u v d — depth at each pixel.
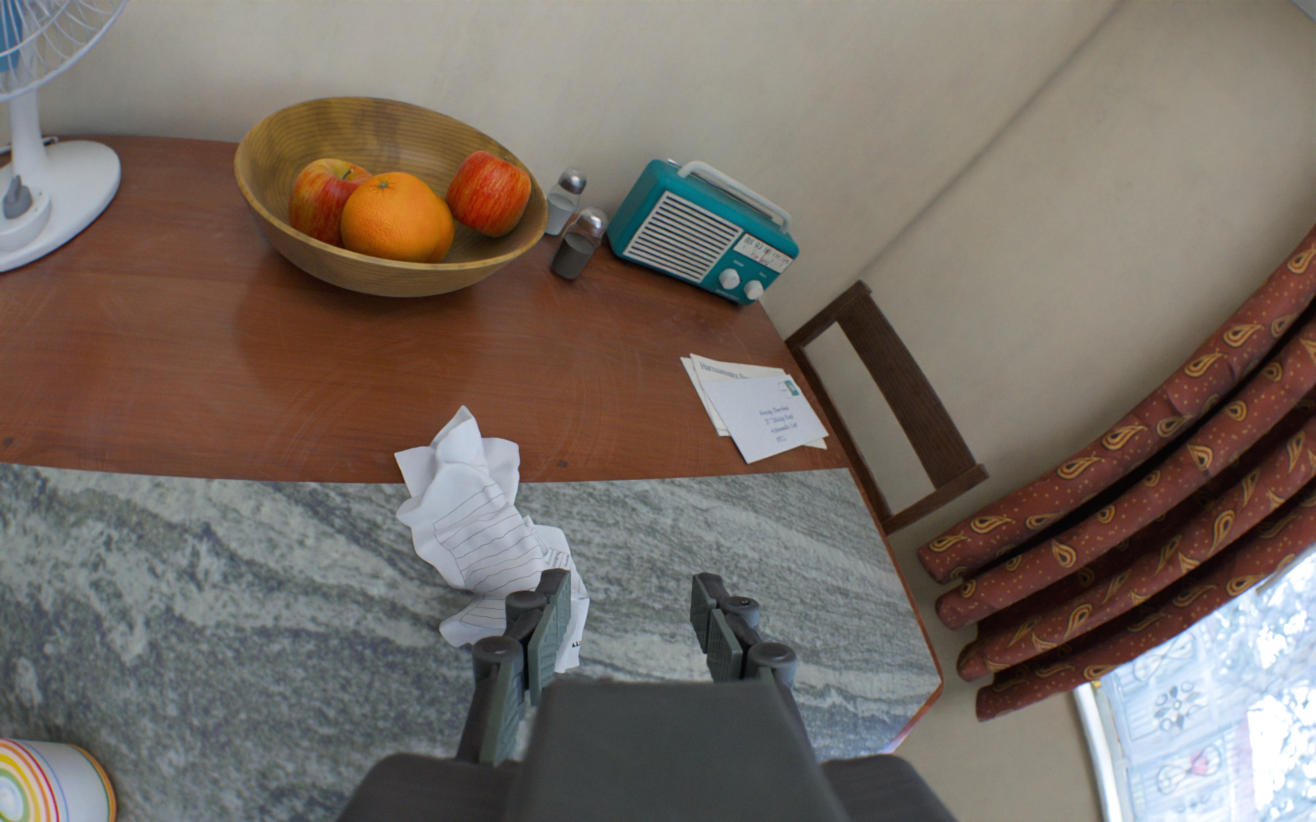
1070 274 0.624
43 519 0.121
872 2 0.452
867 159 0.717
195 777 0.120
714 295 0.722
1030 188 0.672
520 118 0.512
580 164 0.599
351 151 0.385
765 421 0.581
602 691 0.053
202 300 0.261
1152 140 0.432
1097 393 0.589
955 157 0.749
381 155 0.410
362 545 0.253
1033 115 0.635
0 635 0.069
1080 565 0.486
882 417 0.966
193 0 0.210
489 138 0.442
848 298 0.793
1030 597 0.639
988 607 0.591
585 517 0.360
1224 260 0.355
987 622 0.697
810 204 0.785
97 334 0.190
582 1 0.402
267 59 0.315
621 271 0.609
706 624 0.175
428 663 0.236
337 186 0.277
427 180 0.440
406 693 0.218
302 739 0.170
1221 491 0.352
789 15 0.464
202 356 0.244
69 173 0.177
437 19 0.368
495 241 0.425
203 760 0.128
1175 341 0.457
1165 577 0.352
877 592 0.513
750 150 0.653
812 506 0.536
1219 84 0.262
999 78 0.581
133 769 0.098
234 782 0.133
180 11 0.210
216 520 0.203
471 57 0.422
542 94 0.493
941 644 0.794
